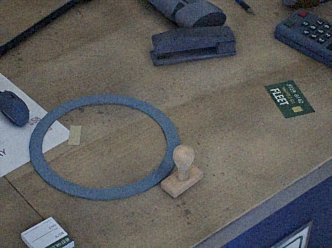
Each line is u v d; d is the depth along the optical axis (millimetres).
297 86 1469
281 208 1353
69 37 1552
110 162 1321
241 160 1333
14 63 1492
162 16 1608
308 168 1324
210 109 1419
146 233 1219
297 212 1401
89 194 1266
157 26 1585
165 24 1590
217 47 1510
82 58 1508
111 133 1369
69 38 1550
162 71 1488
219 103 1430
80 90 1444
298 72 1497
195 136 1369
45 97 1428
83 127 1377
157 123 1389
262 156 1340
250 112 1416
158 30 1576
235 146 1355
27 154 1328
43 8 1616
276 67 1506
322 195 1429
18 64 1490
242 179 1302
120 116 1399
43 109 1406
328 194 1443
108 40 1549
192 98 1438
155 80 1470
